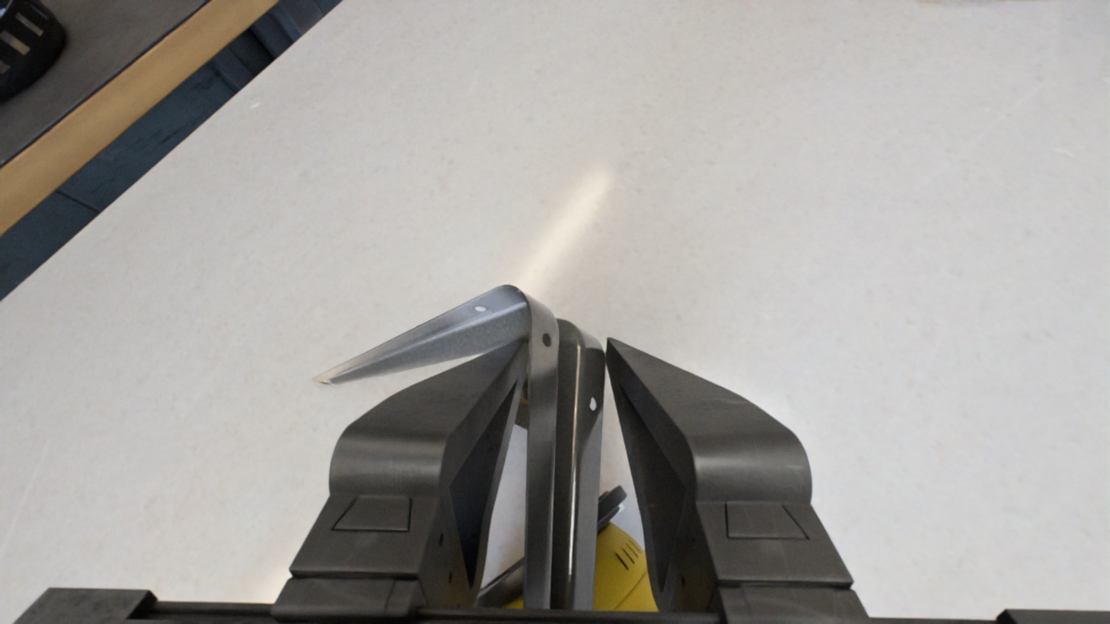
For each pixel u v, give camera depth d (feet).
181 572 0.751
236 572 0.740
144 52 1.327
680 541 0.253
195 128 3.253
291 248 0.997
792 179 0.896
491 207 0.968
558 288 0.869
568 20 1.178
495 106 1.088
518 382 0.430
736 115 0.979
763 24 1.077
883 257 0.806
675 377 0.331
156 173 1.155
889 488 0.664
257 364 0.891
